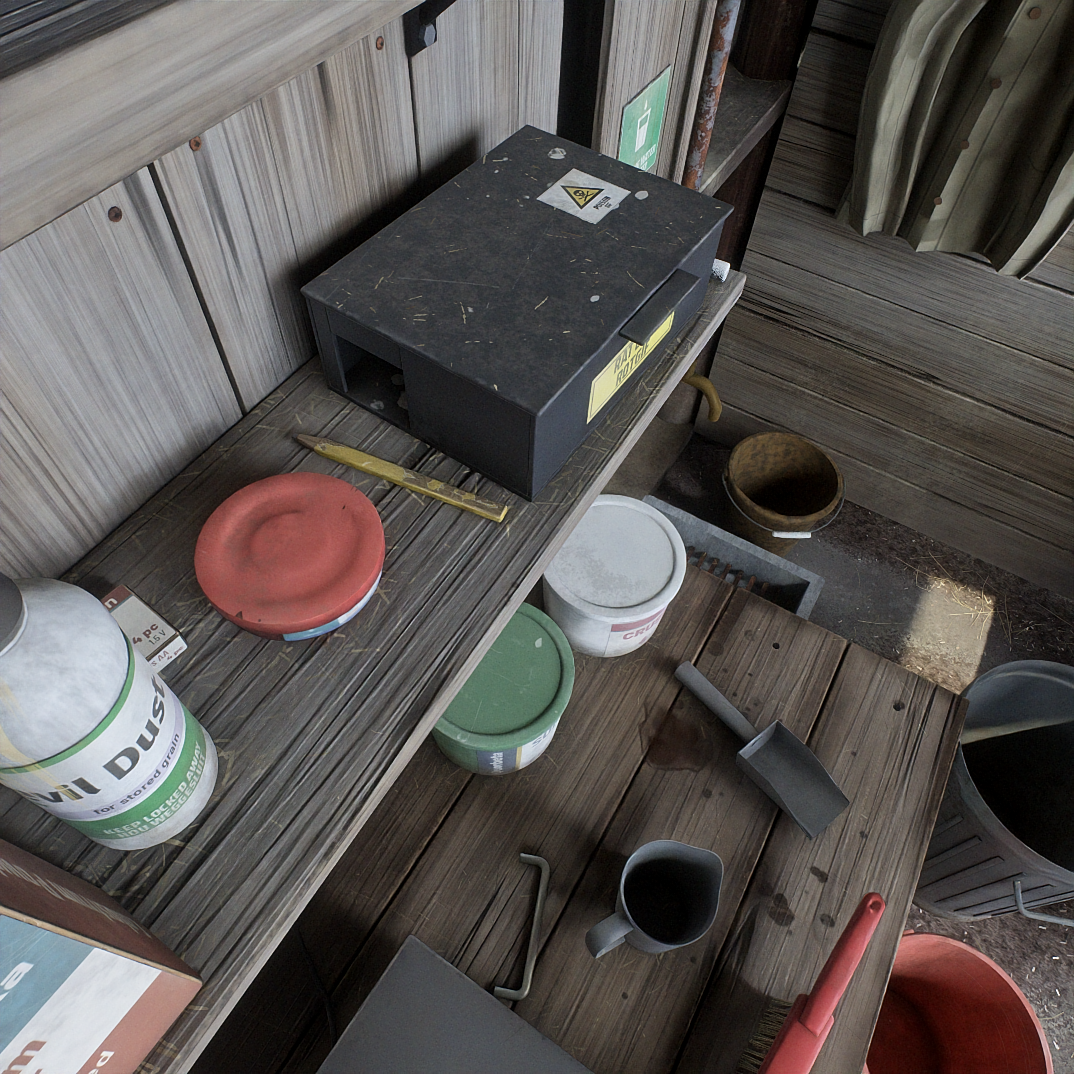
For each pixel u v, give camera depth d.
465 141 0.648
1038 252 1.422
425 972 0.714
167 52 0.133
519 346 0.480
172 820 0.383
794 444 2.061
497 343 0.481
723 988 0.799
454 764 0.918
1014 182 1.407
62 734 0.287
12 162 0.119
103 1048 0.304
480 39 0.605
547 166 0.595
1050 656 1.998
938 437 1.908
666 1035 0.774
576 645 0.990
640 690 0.981
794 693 0.989
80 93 0.123
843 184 1.607
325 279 0.508
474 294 0.506
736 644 1.024
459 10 0.569
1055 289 1.543
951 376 1.779
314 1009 0.773
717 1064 0.762
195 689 0.441
